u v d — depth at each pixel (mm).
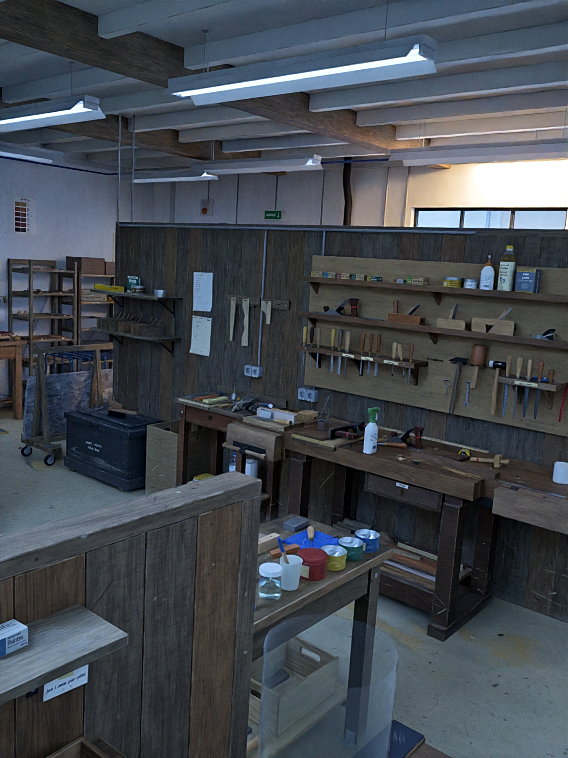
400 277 4165
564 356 3592
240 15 3313
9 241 7727
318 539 2657
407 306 4153
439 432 4137
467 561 4096
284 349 4850
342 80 3192
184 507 1550
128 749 1530
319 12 3211
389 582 3716
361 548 2490
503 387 3817
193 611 1631
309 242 4626
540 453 3759
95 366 6370
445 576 3468
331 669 2667
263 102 4425
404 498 3603
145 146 6244
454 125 5332
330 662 2653
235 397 5008
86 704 1417
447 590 3468
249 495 1720
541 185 5959
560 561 3743
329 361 4560
